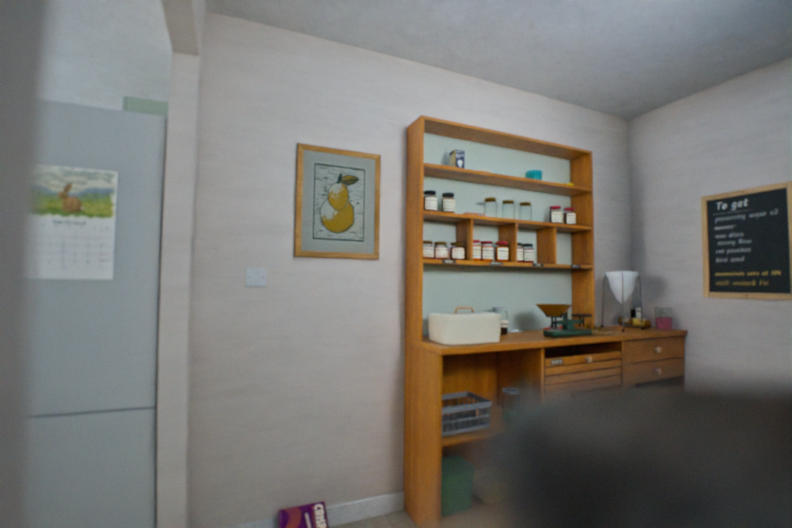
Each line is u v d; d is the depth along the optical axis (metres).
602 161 2.674
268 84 1.800
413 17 1.748
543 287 2.405
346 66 1.955
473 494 1.967
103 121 1.451
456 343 1.765
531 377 1.980
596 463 0.252
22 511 0.298
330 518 1.827
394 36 1.890
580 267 2.315
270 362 1.762
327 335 1.870
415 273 1.930
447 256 2.023
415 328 1.913
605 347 2.255
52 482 1.345
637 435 0.263
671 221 2.500
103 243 1.438
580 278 2.439
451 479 1.787
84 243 1.414
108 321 1.438
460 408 1.797
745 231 2.104
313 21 1.780
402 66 2.082
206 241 1.674
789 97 1.927
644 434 0.263
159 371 1.457
